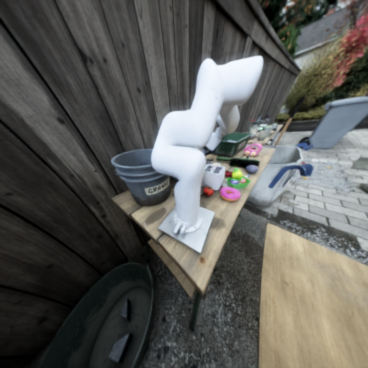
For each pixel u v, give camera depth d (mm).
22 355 721
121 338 738
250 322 814
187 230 416
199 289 317
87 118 518
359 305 916
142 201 539
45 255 597
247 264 1038
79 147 528
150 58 634
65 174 528
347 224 1395
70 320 675
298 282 968
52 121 464
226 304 860
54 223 568
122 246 914
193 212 380
